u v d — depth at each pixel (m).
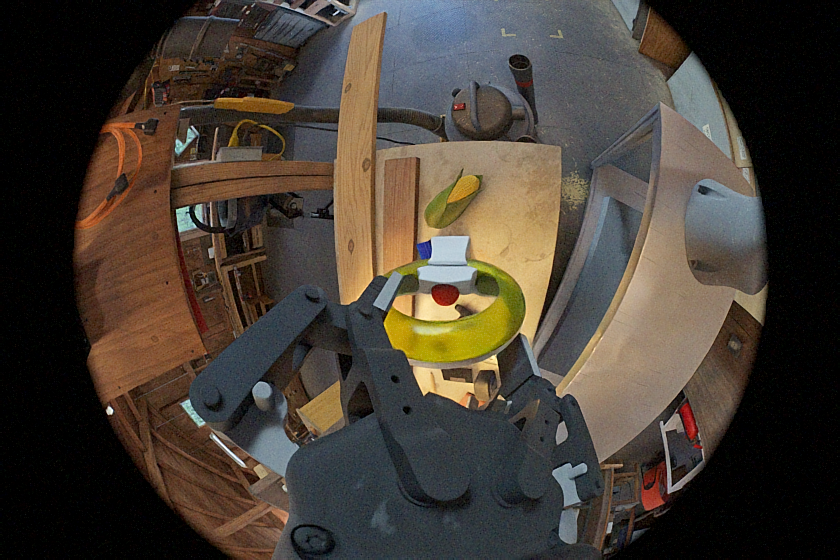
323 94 1.634
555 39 0.629
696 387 0.350
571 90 0.754
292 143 2.038
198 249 2.110
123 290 0.121
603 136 0.761
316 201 2.001
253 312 3.049
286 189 0.518
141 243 0.167
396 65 1.212
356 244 0.611
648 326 0.287
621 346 0.332
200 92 1.257
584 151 0.857
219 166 0.323
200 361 2.152
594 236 0.838
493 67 0.927
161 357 0.205
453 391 0.603
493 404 0.257
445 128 0.777
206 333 2.338
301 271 2.462
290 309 0.058
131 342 0.126
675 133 0.149
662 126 0.167
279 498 0.848
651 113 0.194
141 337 0.158
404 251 0.535
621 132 0.684
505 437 0.050
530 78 0.477
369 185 0.537
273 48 1.335
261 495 0.701
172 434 1.019
